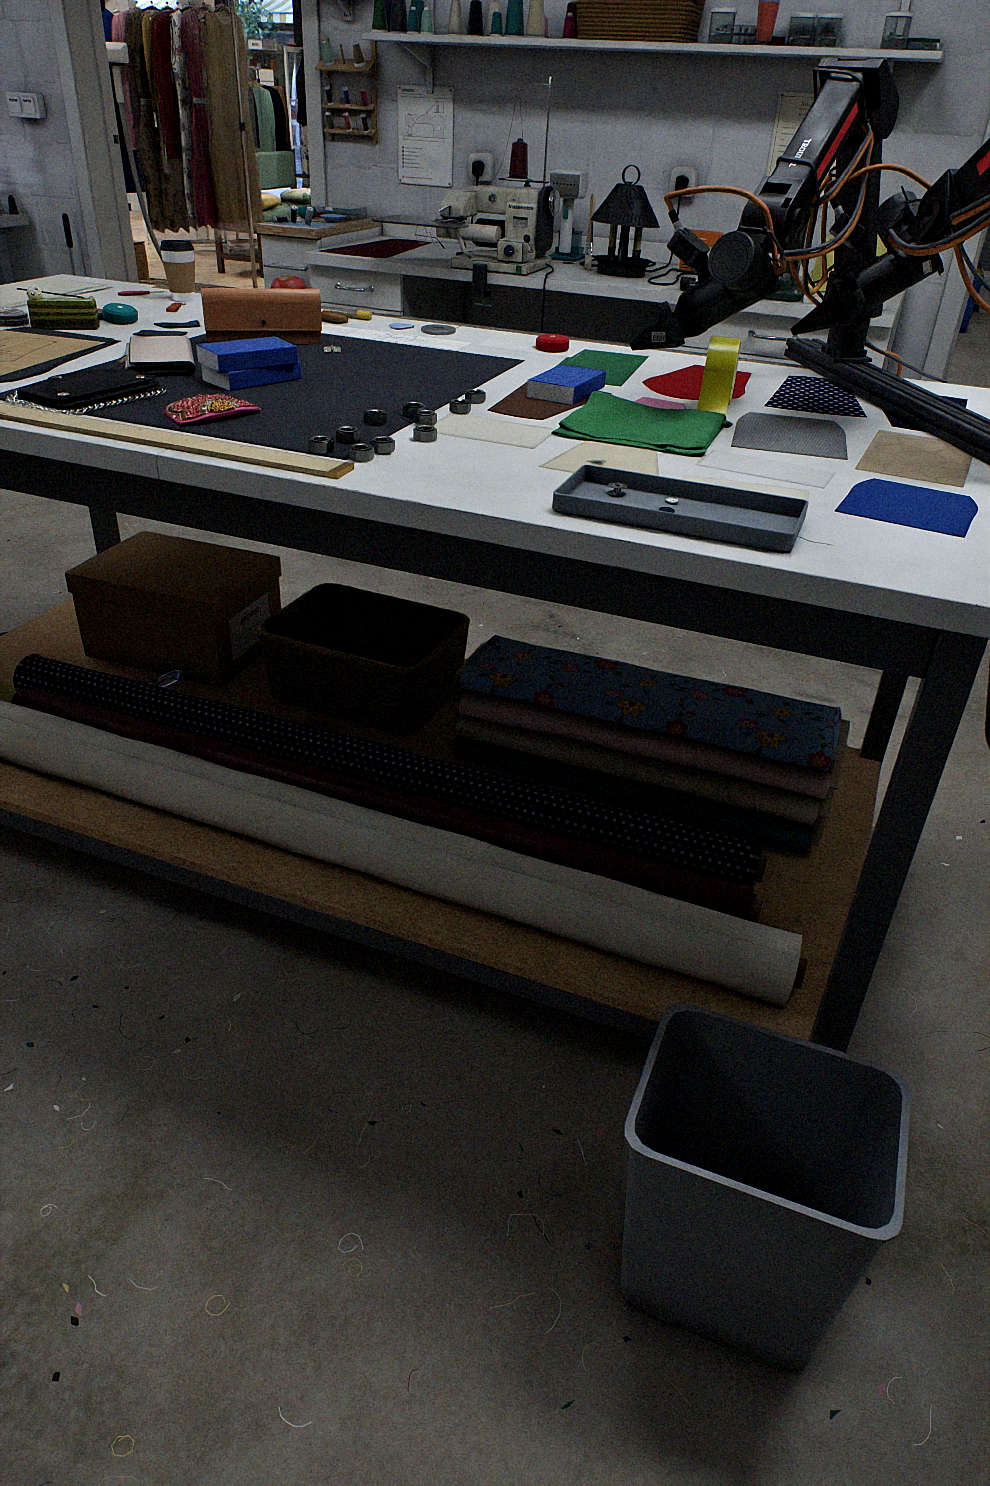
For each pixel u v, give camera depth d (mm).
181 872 1687
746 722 1733
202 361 1489
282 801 1645
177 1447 1129
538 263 3212
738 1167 1341
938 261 1359
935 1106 1556
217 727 1879
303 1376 1196
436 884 1554
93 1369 1193
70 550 3213
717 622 1103
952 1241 1372
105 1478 1100
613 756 1809
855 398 1587
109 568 2146
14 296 1982
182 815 1724
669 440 1323
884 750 1986
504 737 1866
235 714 1887
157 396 1429
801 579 995
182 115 5754
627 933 1458
